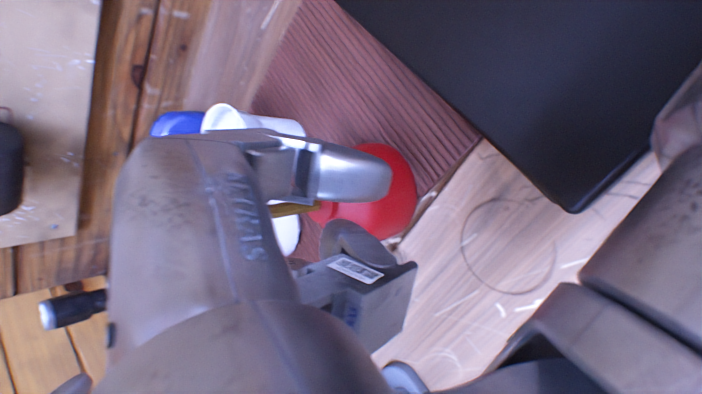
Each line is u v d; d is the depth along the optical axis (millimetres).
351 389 61
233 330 69
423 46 300
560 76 244
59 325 622
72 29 469
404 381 401
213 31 560
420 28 300
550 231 303
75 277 780
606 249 72
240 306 75
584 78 236
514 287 328
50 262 718
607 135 232
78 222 692
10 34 438
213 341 66
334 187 179
